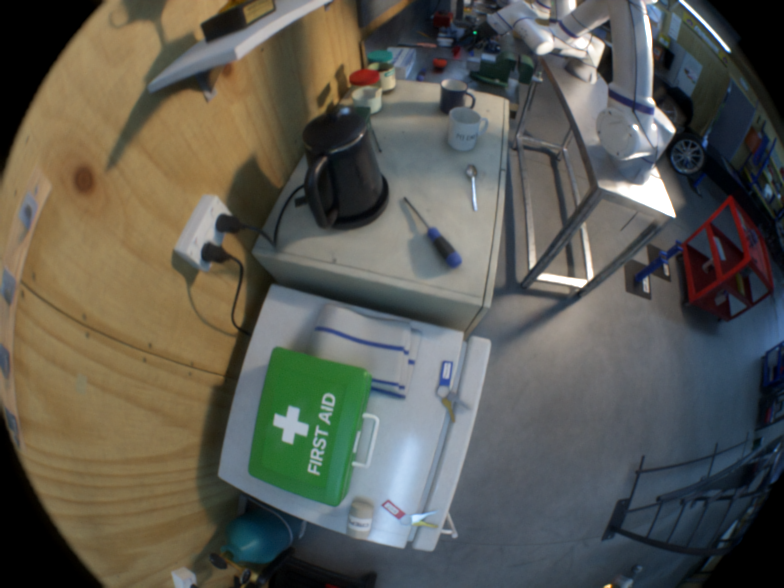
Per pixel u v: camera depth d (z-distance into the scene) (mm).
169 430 429
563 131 2046
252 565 744
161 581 188
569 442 1261
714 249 1088
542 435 1288
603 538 985
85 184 178
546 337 1464
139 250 329
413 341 627
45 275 129
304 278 715
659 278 1563
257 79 458
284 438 478
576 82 1019
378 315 652
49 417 104
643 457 1096
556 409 1330
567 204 1761
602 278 1284
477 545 1088
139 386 351
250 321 726
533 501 1161
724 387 1201
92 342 240
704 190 1947
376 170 586
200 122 369
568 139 1683
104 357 267
